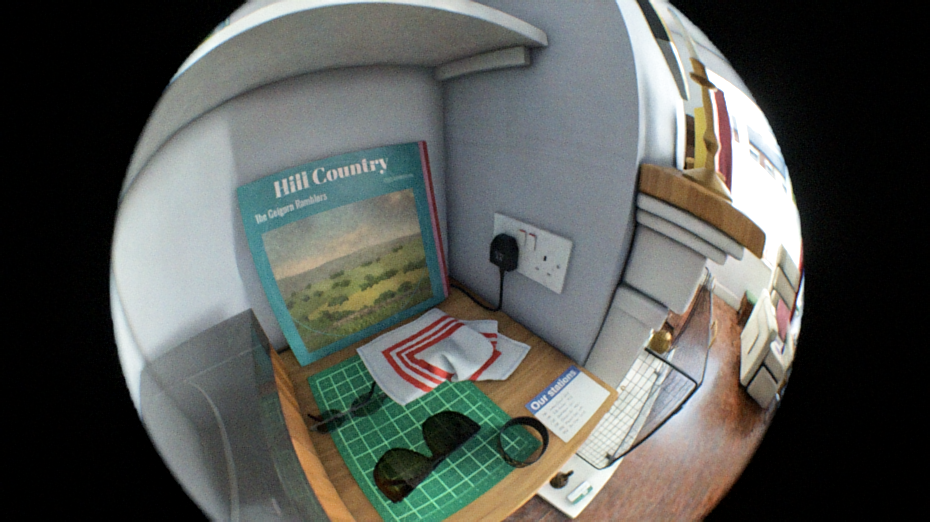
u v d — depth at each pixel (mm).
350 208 371
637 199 242
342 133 335
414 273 473
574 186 290
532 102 279
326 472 224
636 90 162
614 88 183
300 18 74
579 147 260
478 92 339
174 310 217
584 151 257
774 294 526
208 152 191
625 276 323
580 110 234
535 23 196
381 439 279
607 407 299
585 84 208
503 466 246
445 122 430
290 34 95
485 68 286
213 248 261
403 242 444
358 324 427
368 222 396
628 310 321
